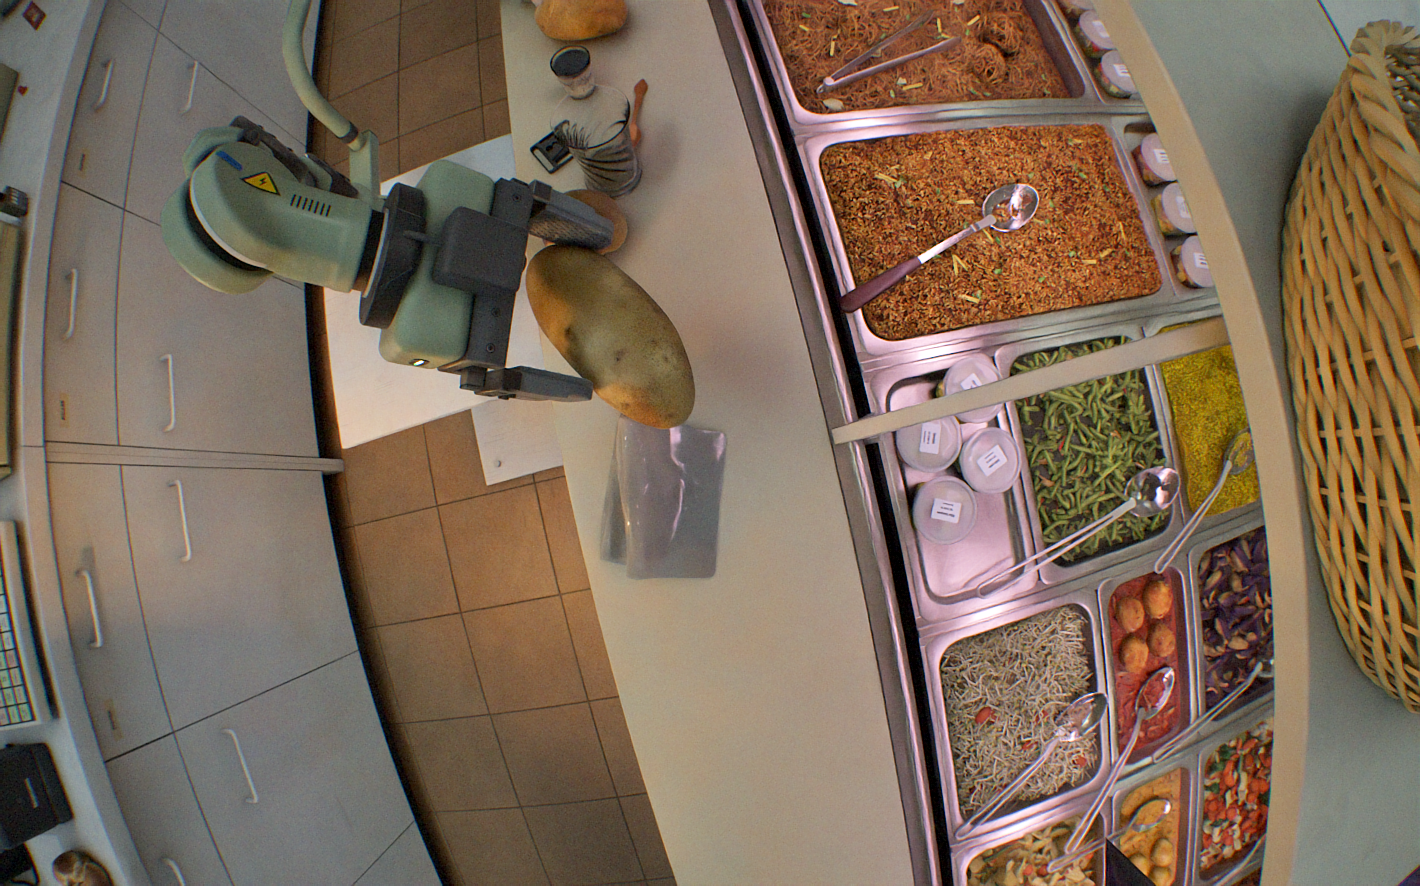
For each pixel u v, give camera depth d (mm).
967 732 620
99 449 638
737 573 544
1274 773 188
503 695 1353
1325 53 183
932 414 436
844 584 543
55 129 511
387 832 1116
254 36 1044
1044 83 679
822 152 644
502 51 1424
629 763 1343
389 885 1040
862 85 682
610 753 1344
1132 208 631
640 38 568
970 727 615
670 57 567
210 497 887
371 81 1428
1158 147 615
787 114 646
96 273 643
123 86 656
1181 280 627
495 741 1348
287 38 437
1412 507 111
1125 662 619
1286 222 175
